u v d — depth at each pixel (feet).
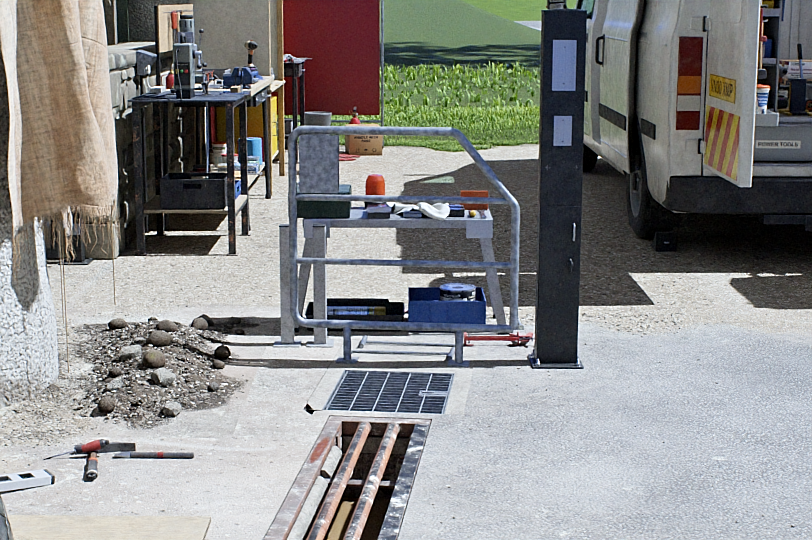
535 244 26.047
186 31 24.757
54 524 11.973
